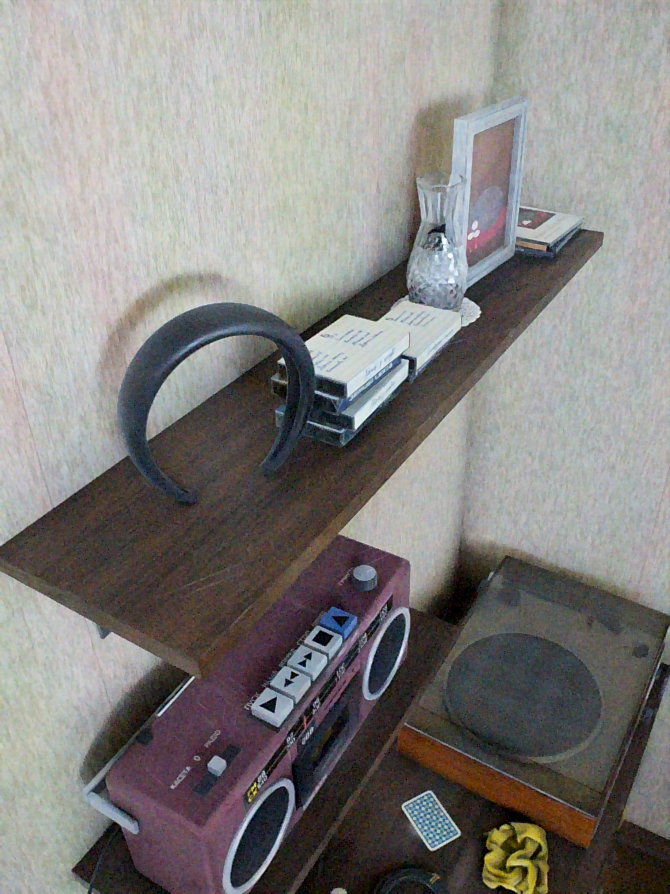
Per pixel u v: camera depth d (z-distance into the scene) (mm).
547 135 1143
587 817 1128
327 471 654
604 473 1375
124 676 765
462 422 1437
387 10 835
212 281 714
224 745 699
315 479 645
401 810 1242
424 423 712
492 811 1236
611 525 1420
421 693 961
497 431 1453
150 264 639
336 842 1201
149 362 535
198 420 724
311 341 701
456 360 808
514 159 967
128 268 620
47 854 736
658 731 1605
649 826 1763
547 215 1124
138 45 563
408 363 741
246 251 744
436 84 980
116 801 686
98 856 787
